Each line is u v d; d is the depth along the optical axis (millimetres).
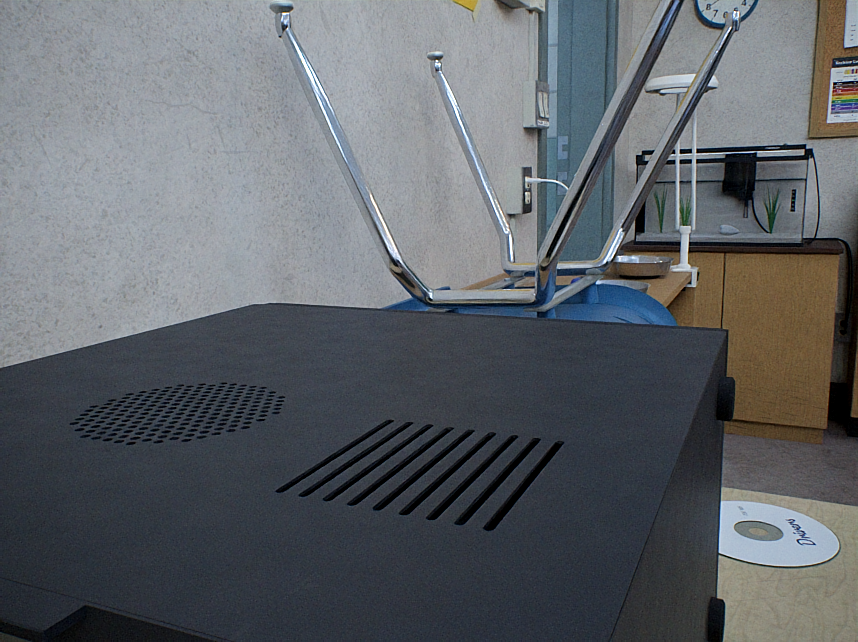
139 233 844
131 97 824
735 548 617
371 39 1280
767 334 2914
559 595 184
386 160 1350
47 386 385
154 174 859
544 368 397
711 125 3218
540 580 191
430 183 1522
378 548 209
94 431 315
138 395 366
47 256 742
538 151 2155
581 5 2947
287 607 181
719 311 2971
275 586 191
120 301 825
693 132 1735
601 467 262
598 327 499
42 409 346
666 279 1722
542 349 440
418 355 432
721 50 1164
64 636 191
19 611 183
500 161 1885
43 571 202
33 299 731
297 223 1114
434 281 1566
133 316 843
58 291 755
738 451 2876
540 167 2160
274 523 225
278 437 300
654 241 3034
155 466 273
